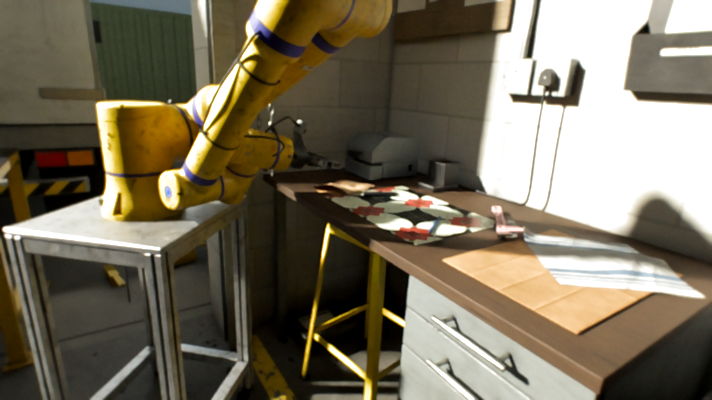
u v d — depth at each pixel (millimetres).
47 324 982
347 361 1299
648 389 697
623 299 717
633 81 969
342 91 1703
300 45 707
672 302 724
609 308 684
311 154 1136
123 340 1663
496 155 1383
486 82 1382
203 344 1664
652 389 713
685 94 920
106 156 953
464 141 1498
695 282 809
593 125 1099
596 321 643
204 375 1491
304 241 1809
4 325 1432
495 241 976
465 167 1509
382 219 1090
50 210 2367
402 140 1530
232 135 843
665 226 984
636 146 1017
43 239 876
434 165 1449
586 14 1080
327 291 1967
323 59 856
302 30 679
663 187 978
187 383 1448
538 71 1170
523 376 660
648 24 962
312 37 719
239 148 973
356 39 1671
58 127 2176
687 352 785
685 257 936
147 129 944
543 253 902
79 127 2228
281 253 1643
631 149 1027
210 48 1345
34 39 2001
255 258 1695
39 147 2155
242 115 807
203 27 1374
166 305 869
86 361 1533
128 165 946
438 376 845
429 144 1661
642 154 1008
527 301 693
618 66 1030
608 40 1042
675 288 771
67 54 2088
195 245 967
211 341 1685
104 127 927
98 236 873
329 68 1640
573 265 841
